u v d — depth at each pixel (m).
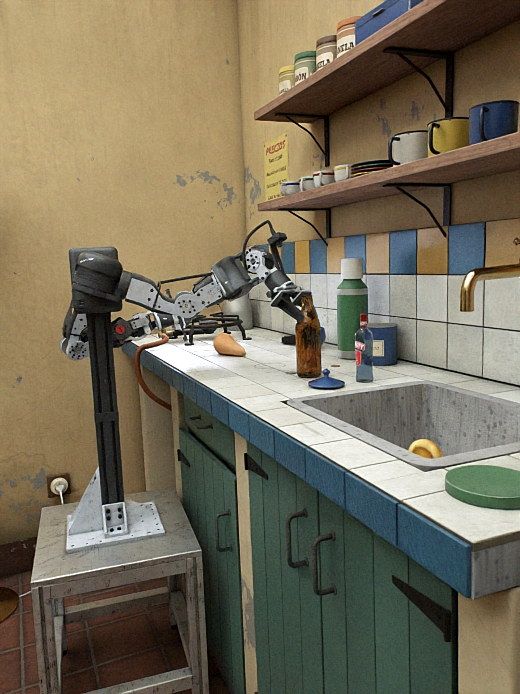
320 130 1.893
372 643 0.877
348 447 0.884
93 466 2.421
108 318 1.539
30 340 2.268
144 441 2.427
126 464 2.474
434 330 1.457
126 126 2.310
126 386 2.433
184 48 2.361
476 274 1.045
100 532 1.592
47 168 2.219
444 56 1.325
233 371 1.530
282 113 1.776
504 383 1.275
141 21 2.287
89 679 1.740
